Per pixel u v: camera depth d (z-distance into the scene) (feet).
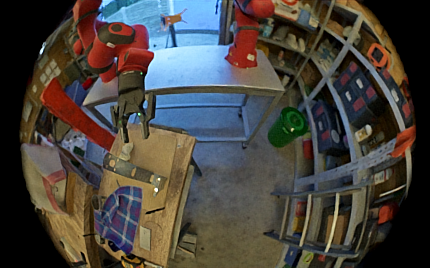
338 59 1.798
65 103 0.767
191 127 4.387
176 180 1.165
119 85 0.690
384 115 0.988
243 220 3.126
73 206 0.622
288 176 3.757
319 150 2.797
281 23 3.289
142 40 0.717
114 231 0.774
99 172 2.448
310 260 1.357
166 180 1.143
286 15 2.238
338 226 1.275
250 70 1.828
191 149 1.318
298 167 3.739
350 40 1.051
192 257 2.386
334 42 2.593
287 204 2.625
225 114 4.698
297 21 2.248
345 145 2.336
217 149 4.085
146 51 0.641
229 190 3.533
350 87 1.619
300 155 3.938
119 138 1.313
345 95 1.878
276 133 3.672
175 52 2.037
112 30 0.423
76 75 4.751
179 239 1.750
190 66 1.800
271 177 3.740
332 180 2.471
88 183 0.894
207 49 2.099
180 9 6.232
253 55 1.666
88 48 0.430
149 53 0.663
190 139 1.366
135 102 0.769
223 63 1.871
